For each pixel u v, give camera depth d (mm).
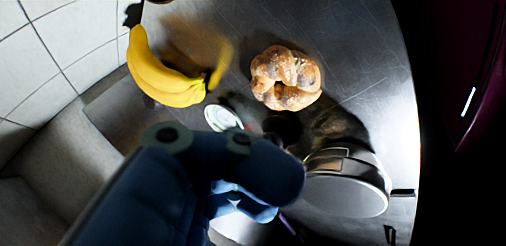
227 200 65
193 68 280
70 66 231
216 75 262
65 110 303
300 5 131
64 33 165
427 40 428
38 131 247
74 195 283
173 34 243
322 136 231
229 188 60
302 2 128
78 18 169
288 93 183
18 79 127
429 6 348
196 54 251
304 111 219
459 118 267
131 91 415
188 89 249
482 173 566
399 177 192
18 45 99
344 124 195
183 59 277
